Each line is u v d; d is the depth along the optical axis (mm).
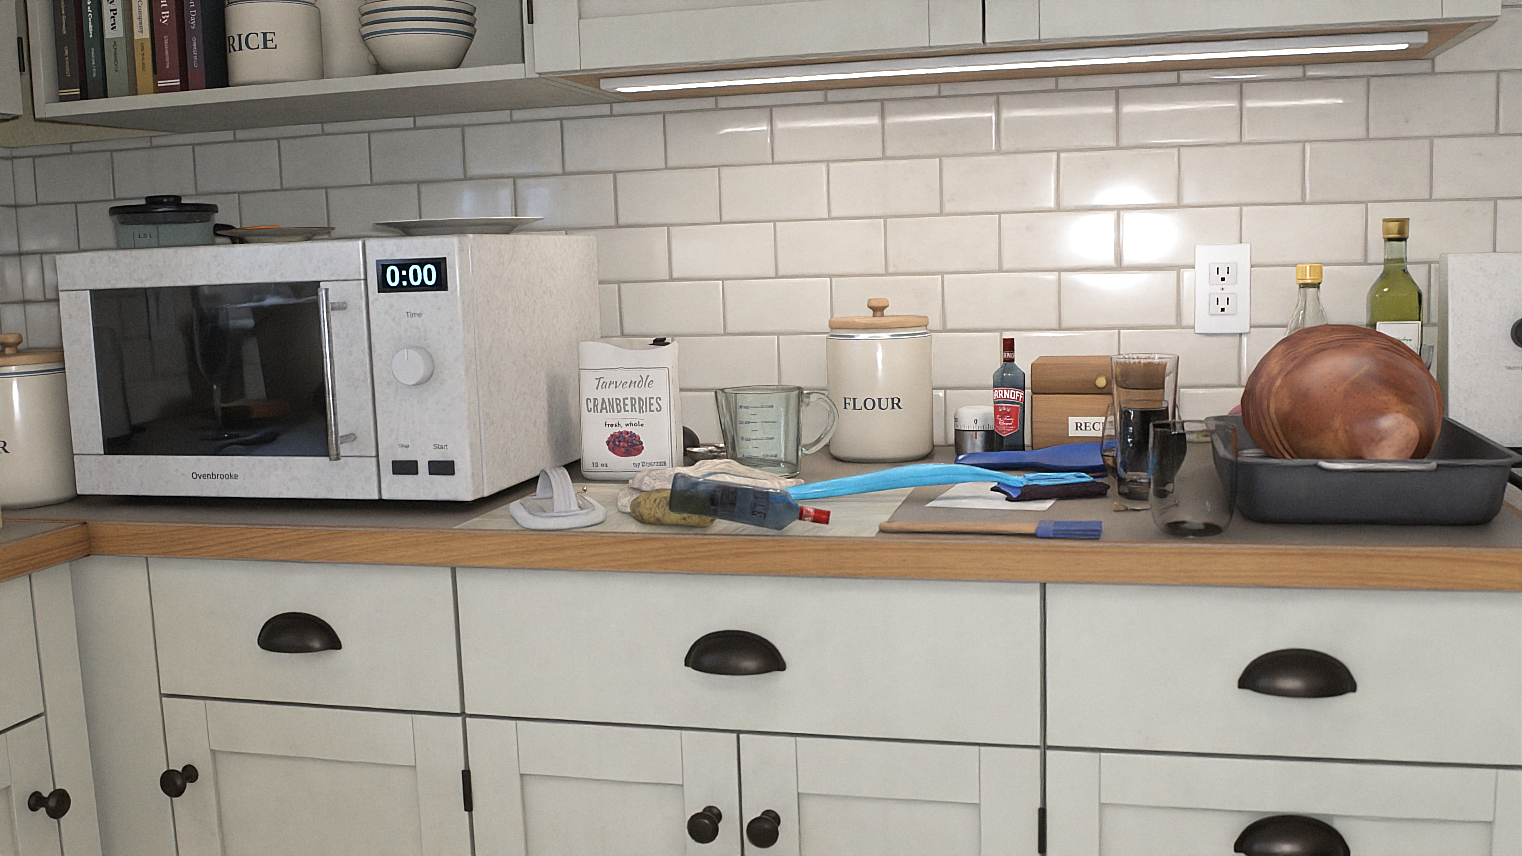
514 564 1389
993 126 1817
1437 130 1686
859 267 1885
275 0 1747
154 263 1544
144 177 2138
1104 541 1249
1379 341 1388
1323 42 1464
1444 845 1232
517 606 1416
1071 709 1291
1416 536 1225
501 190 1996
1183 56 1510
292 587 1479
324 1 1878
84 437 1598
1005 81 1806
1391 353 1360
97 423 1591
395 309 1478
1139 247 1792
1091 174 1795
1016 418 1706
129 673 1547
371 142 2036
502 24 1961
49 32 1820
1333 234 1733
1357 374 1332
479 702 1442
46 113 1814
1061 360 1736
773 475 1605
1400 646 1211
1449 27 1424
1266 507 1291
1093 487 1465
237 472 1552
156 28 1778
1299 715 1241
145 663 1540
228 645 1509
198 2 1759
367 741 1482
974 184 1833
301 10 1768
